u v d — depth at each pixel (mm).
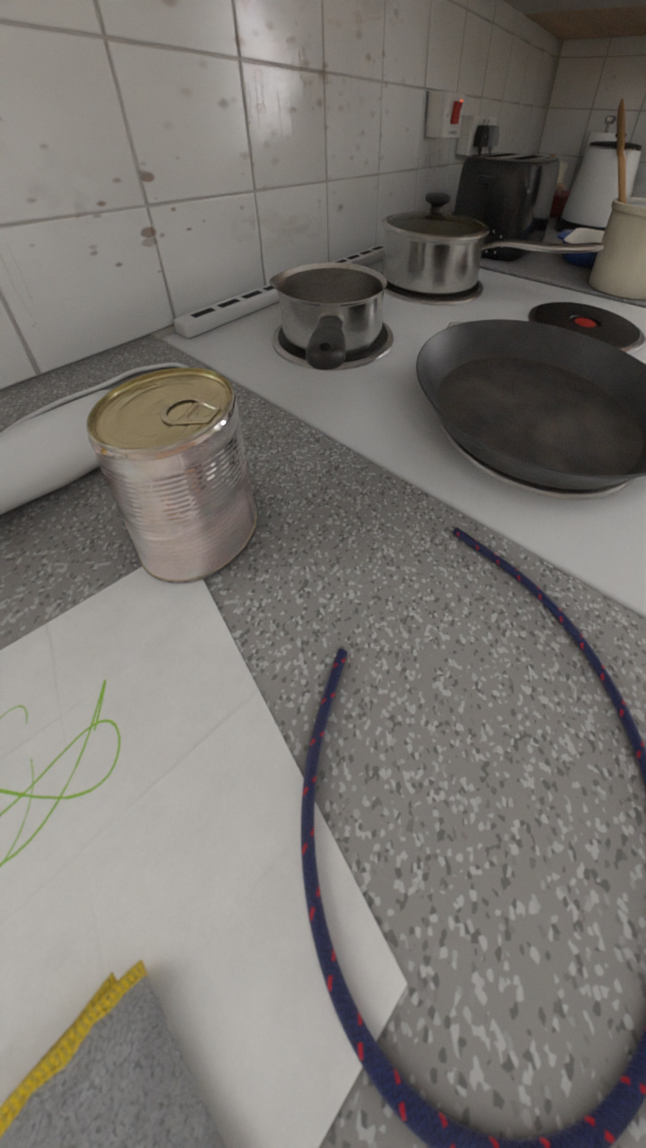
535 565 260
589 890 150
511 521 292
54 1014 125
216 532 231
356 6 596
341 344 304
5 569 243
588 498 312
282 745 180
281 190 593
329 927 140
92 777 169
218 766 174
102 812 161
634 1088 117
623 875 153
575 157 1479
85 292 423
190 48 430
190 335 498
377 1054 119
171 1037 120
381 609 232
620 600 247
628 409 391
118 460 188
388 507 293
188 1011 126
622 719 191
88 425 198
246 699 194
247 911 143
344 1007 125
